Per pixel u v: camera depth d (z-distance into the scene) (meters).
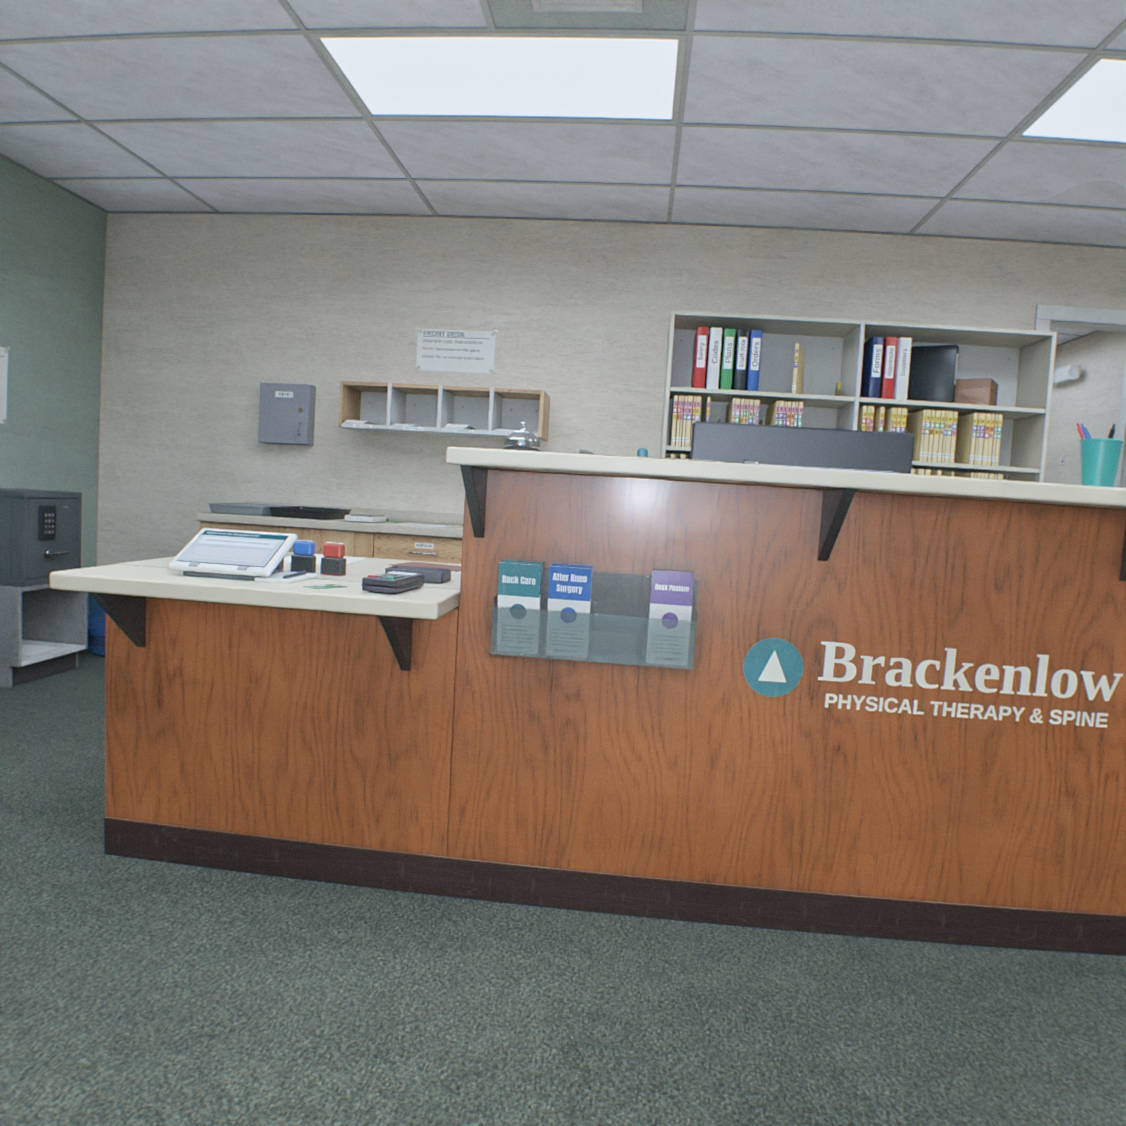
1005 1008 1.583
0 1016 1.364
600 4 2.254
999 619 1.769
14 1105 1.167
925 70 2.471
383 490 4.316
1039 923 1.805
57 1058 1.277
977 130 2.834
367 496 4.327
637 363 4.145
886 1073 1.380
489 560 1.864
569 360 4.176
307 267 4.263
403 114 3.031
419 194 3.864
